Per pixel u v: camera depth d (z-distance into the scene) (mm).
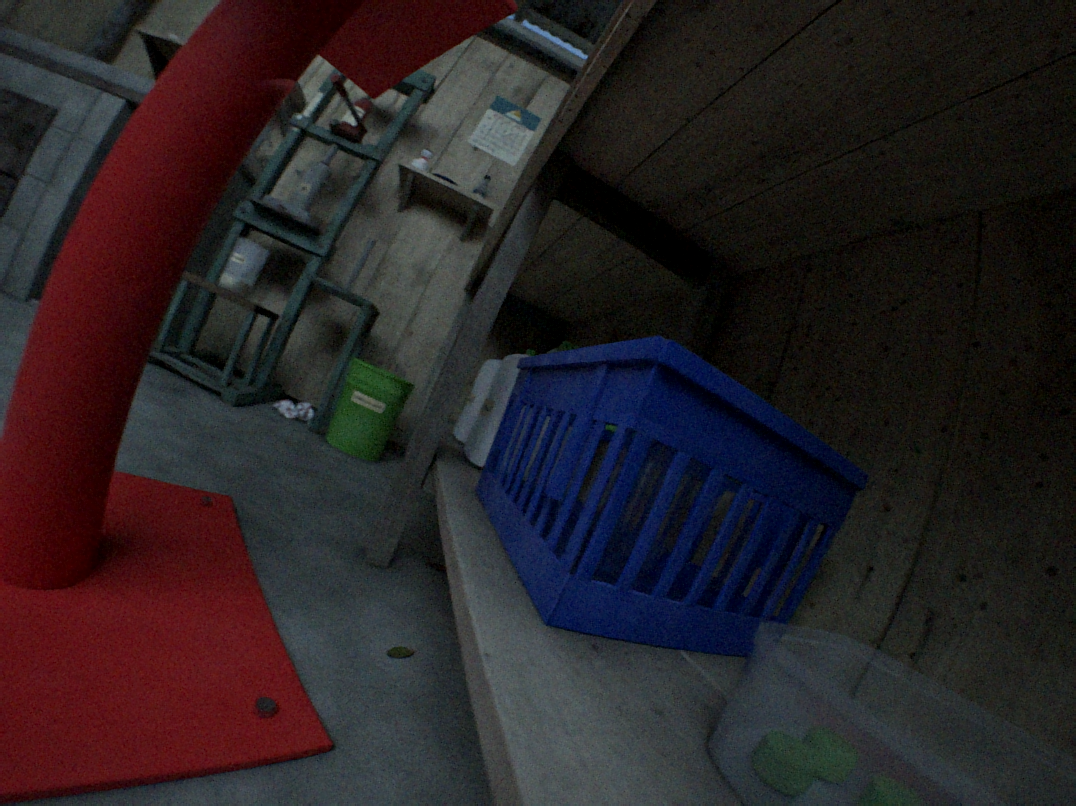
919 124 324
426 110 1772
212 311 1571
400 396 1409
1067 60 167
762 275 798
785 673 307
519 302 1887
